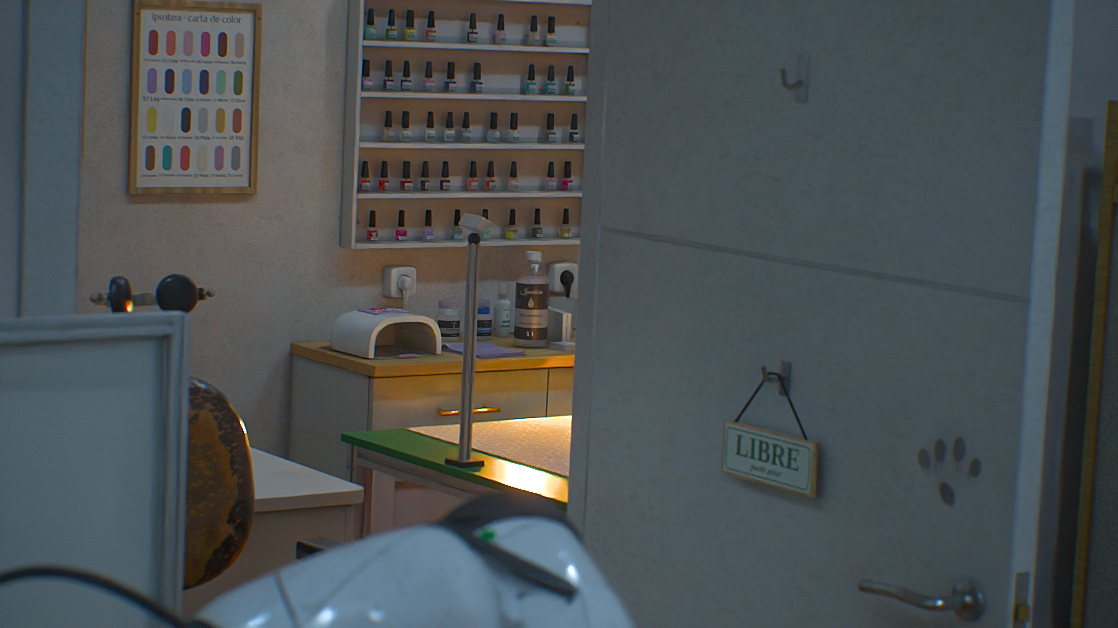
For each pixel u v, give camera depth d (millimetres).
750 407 3235
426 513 5950
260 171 6009
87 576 1371
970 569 2921
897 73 2992
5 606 2433
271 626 1391
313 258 6126
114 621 2507
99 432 2470
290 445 6131
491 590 1430
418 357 5946
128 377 2481
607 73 3523
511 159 6424
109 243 5802
